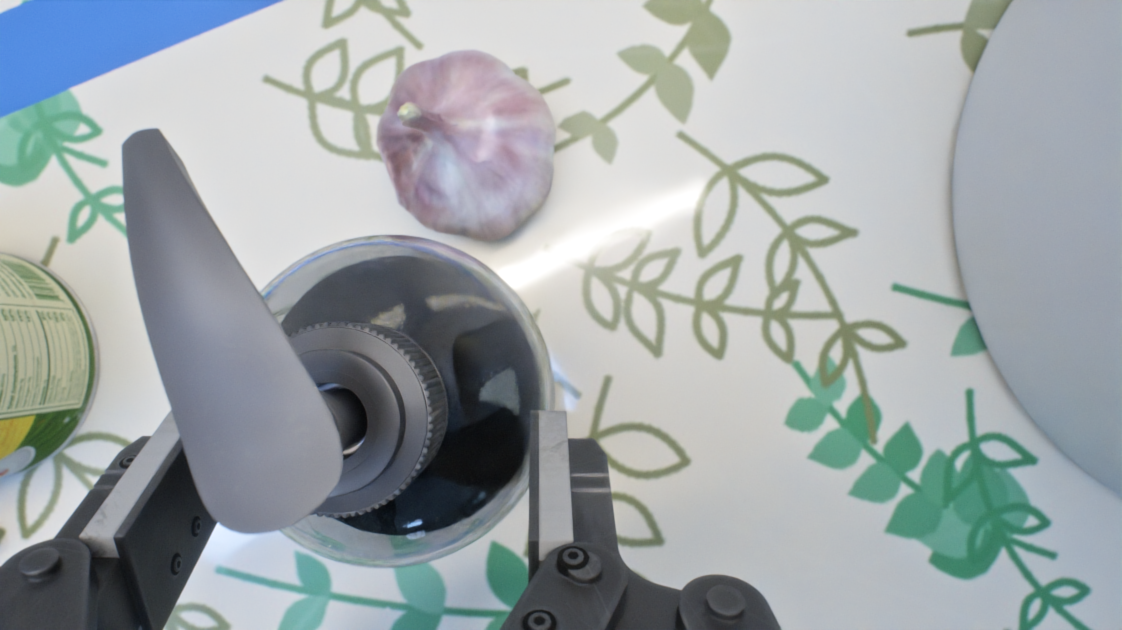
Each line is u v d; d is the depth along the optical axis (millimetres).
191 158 270
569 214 271
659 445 269
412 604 267
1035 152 208
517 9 273
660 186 271
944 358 271
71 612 103
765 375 270
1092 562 269
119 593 118
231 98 271
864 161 272
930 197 272
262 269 269
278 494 88
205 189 270
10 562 110
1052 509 270
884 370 270
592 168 271
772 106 272
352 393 125
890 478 270
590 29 273
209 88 271
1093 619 269
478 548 268
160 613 128
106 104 270
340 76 271
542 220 271
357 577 267
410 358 123
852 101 273
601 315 270
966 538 269
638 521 268
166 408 268
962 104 273
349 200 270
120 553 118
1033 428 270
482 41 272
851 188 272
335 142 271
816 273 271
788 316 271
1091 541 270
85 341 261
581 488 134
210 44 271
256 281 269
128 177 92
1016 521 270
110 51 271
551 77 272
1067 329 208
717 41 273
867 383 270
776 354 270
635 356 270
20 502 267
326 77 271
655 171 272
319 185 270
